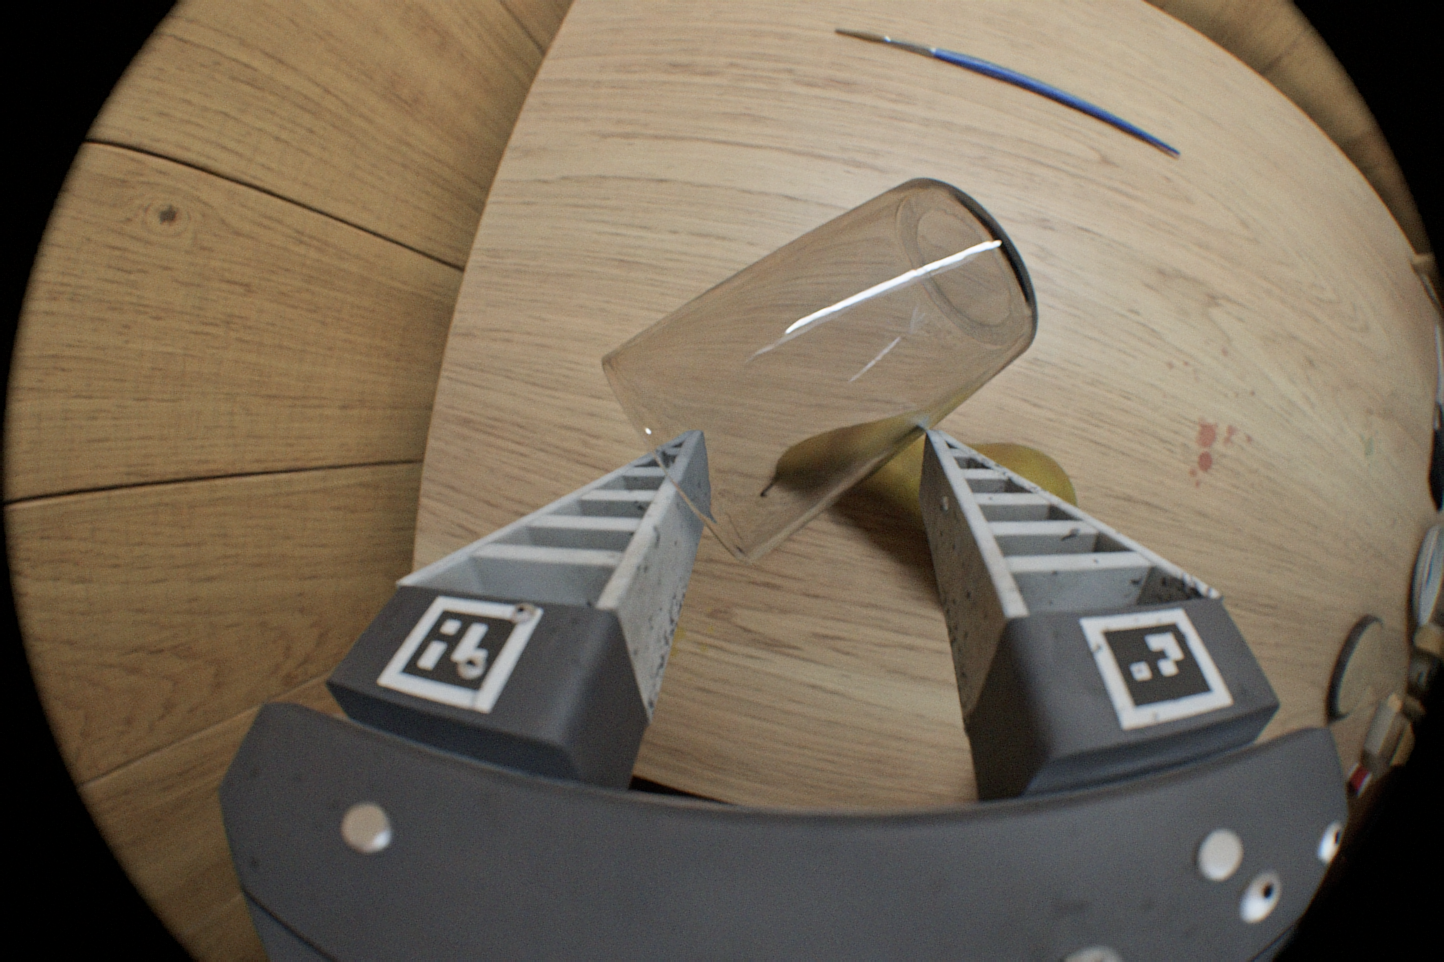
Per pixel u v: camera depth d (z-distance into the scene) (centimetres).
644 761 29.6
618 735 7.0
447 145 27.1
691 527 11.6
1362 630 19.6
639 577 8.1
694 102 26.9
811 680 27.9
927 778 27.2
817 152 26.1
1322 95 14.7
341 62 16.4
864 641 27.3
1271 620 23.0
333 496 26.6
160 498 14.3
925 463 12.4
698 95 26.8
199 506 16.8
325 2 13.0
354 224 22.7
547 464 29.3
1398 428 19.1
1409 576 18.7
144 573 13.4
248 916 15.0
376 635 6.6
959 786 26.9
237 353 17.7
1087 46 22.6
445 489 30.5
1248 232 21.8
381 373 28.6
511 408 29.5
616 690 7.0
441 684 5.9
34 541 5.9
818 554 27.4
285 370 21.1
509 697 5.8
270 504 21.7
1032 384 25.3
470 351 29.7
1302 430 22.0
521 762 5.7
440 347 33.6
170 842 10.9
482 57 26.1
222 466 18.1
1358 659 19.5
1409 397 18.2
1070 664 5.6
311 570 25.4
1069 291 24.6
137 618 12.8
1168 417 24.0
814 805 28.3
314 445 24.4
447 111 25.7
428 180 26.9
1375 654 18.9
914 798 27.4
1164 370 23.9
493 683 6.0
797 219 26.5
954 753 26.9
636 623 7.9
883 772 27.6
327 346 23.6
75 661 7.9
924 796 27.3
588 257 28.3
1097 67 22.7
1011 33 23.5
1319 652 22.0
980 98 24.4
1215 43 21.5
